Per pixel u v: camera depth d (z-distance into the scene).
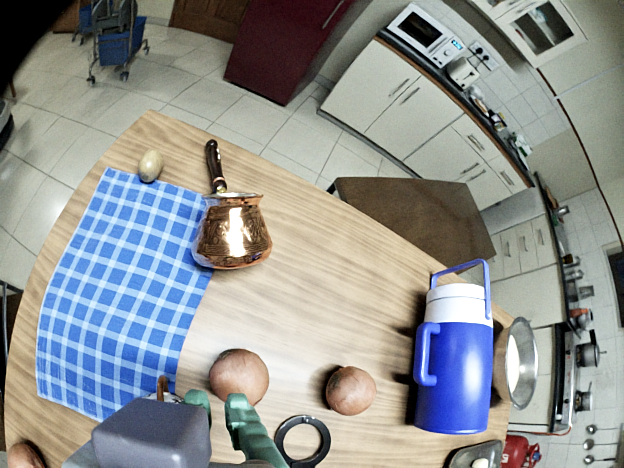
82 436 0.145
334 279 0.426
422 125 1.539
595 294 1.633
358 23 1.170
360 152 1.788
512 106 1.505
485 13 0.746
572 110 1.254
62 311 0.169
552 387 1.324
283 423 0.317
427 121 1.497
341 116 1.602
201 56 1.144
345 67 1.577
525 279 1.873
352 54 1.450
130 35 0.479
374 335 0.444
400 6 0.979
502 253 2.194
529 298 1.780
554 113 1.371
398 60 1.110
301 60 1.093
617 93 0.832
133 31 0.485
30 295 0.131
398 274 0.511
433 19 0.855
